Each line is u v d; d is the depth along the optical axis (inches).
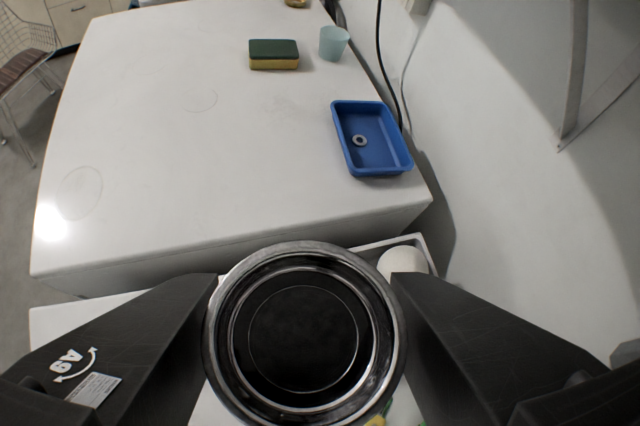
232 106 19.23
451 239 22.14
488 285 18.86
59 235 13.51
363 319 3.91
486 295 19.14
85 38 20.88
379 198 17.87
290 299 3.95
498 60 14.45
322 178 17.81
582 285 11.89
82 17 58.95
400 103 25.03
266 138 18.45
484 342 2.34
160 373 2.14
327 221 16.82
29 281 41.76
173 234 14.82
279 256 3.54
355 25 28.85
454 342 2.39
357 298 4.00
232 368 3.52
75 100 17.59
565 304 12.97
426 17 18.92
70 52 68.31
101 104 17.75
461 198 20.32
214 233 15.24
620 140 8.96
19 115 56.29
